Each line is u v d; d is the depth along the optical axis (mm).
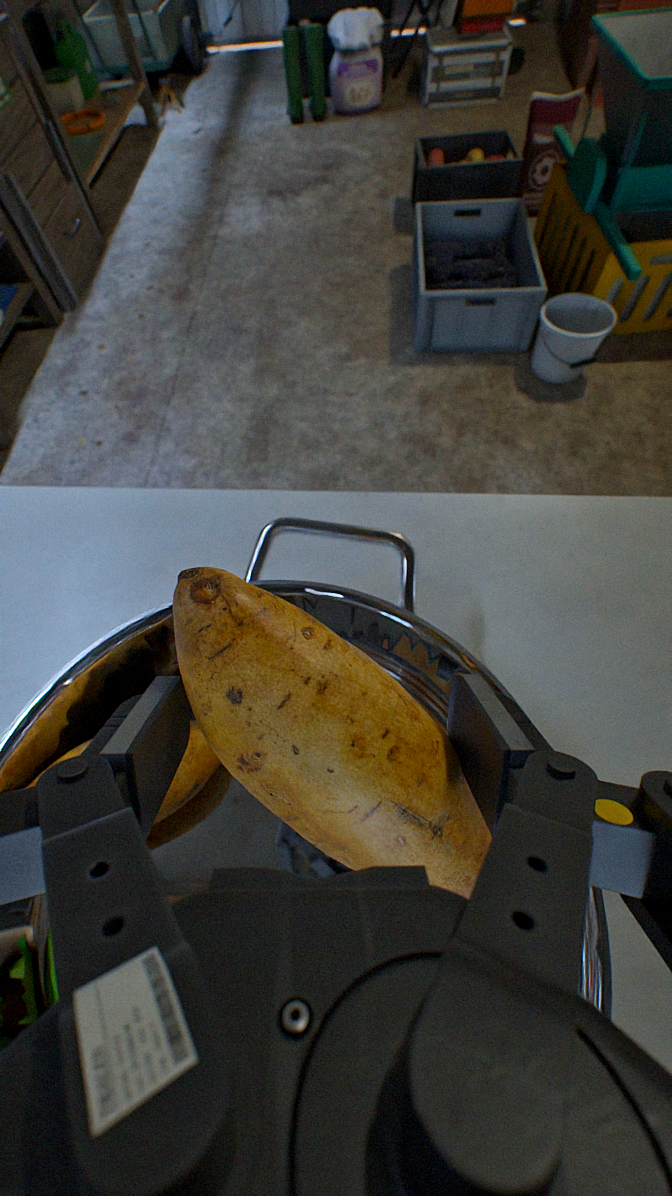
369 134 2624
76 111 2503
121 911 54
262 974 53
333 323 1827
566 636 289
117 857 61
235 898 62
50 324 1935
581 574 309
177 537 346
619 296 1558
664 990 209
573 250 1630
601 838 81
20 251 1717
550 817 74
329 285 1952
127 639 230
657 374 1573
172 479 1499
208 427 1600
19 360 1853
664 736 258
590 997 155
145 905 54
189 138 2768
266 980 52
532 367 1619
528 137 1866
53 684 217
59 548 348
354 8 2603
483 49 2518
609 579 306
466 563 319
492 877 58
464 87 2646
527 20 3297
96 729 257
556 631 291
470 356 1681
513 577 311
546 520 331
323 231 2161
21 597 330
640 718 264
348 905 61
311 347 1767
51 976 221
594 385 1569
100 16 2975
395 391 1621
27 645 312
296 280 1986
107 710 256
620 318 1659
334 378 1675
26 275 1764
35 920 227
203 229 2245
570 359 1491
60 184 1913
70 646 309
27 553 348
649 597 298
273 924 58
